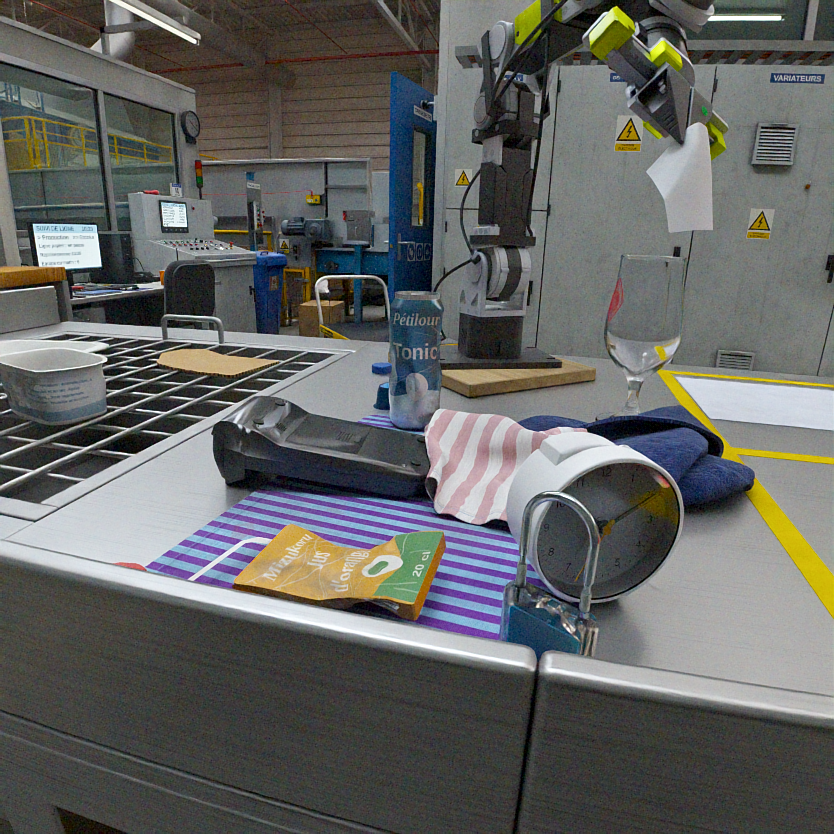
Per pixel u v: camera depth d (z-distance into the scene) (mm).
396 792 165
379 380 742
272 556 299
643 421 492
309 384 713
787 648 259
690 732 133
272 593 277
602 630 272
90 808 215
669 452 398
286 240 6359
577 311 3228
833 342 2934
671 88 405
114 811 210
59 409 534
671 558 337
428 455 417
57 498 391
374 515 376
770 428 589
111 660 180
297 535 322
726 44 2725
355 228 6069
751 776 132
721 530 371
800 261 2858
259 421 406
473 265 737
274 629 156
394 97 3234
